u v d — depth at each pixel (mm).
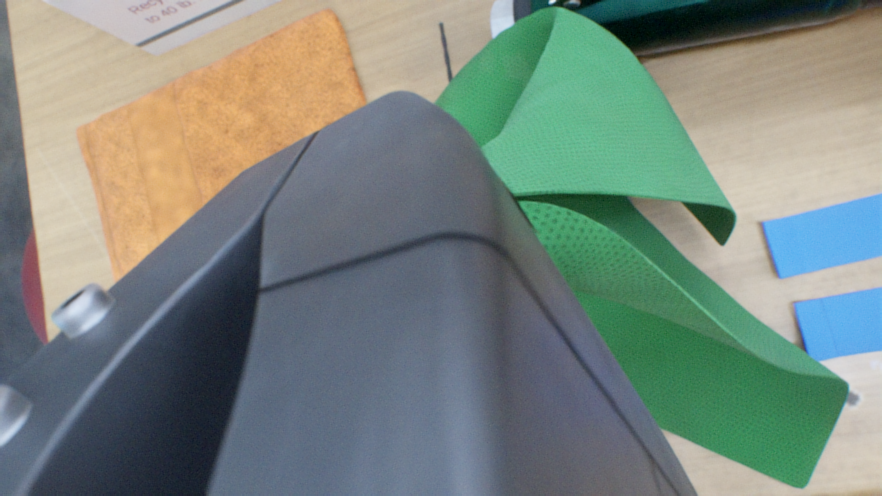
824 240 245
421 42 306
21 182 1631
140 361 55
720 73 262
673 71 268
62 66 382
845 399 228
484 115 264
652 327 264
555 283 55
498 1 268
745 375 251
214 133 326
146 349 56
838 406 232
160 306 57
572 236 113
